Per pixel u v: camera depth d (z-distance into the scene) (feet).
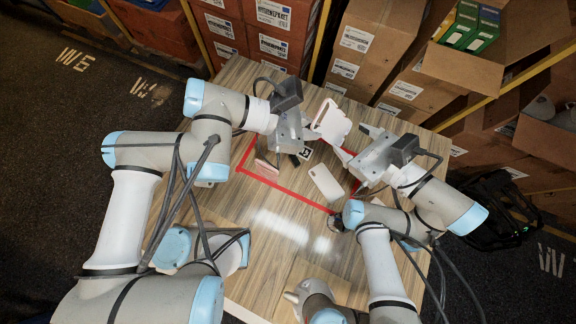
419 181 1.055
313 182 2.293
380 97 4.081
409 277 1.988
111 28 5.846
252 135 2.475
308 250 2.047
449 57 2.733
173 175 0.849
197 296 0.699
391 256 1.017
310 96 2.700
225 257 1.158
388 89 3.839
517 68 3.654
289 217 2.153
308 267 1.969
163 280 0.761
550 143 3.093
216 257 0.990
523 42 2.599
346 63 3.696
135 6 4.726
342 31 3.187
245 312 1.858
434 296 0.815
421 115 4.052
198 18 4.167
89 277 0.703
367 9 2.963
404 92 3.739
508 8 3.070
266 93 2.696
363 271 1.995
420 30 3.306
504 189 3.888
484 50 3.233
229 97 1.003
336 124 1.577
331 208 2.199
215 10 3.756
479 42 3.158
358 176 1.371
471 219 0.967
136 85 6.087
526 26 2.660
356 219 1.216
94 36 6.668
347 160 1.381
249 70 2.822
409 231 1.200
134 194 0.854
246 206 2.179
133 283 0.743
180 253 1.373
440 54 2.747
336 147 1.482
